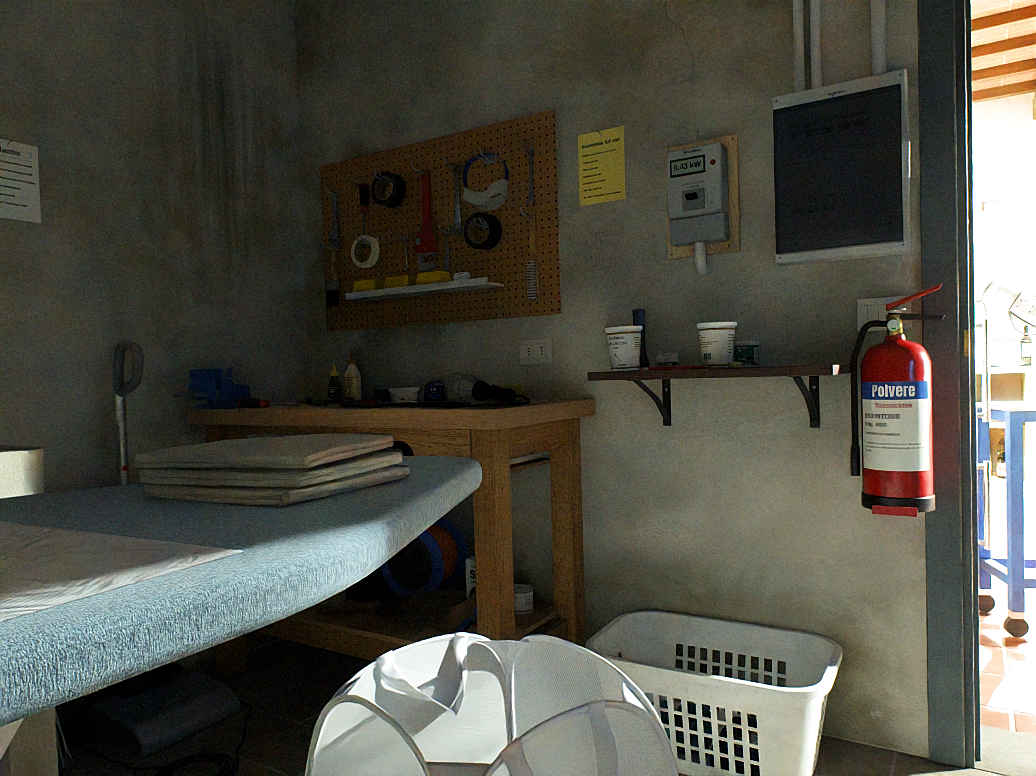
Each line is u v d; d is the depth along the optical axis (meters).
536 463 2.117
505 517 1.843
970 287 1.730
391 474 0.574
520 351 2.337
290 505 0.491
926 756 1.782
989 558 2.770
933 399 1.730
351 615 2.221
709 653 2.005
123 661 0.273
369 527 0.421
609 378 1.839
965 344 1.694
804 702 1.583
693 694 1.688
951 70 1.685
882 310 1.786
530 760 0.801
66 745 1.862
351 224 2.684
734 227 1.962
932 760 1.761
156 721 1.960
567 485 2.153
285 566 0.343
